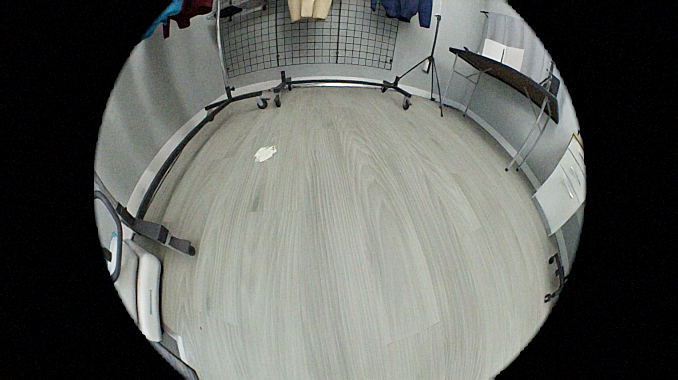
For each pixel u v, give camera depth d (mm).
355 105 891
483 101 1118
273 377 85
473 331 125
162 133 396
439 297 220
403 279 259
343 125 675
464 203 404
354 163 493
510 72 310
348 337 178
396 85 992
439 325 172
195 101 651
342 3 622
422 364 107
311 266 275
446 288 232
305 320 198
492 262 248
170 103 399
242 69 1002
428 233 334
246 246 284
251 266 256
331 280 259
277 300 218
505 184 507
